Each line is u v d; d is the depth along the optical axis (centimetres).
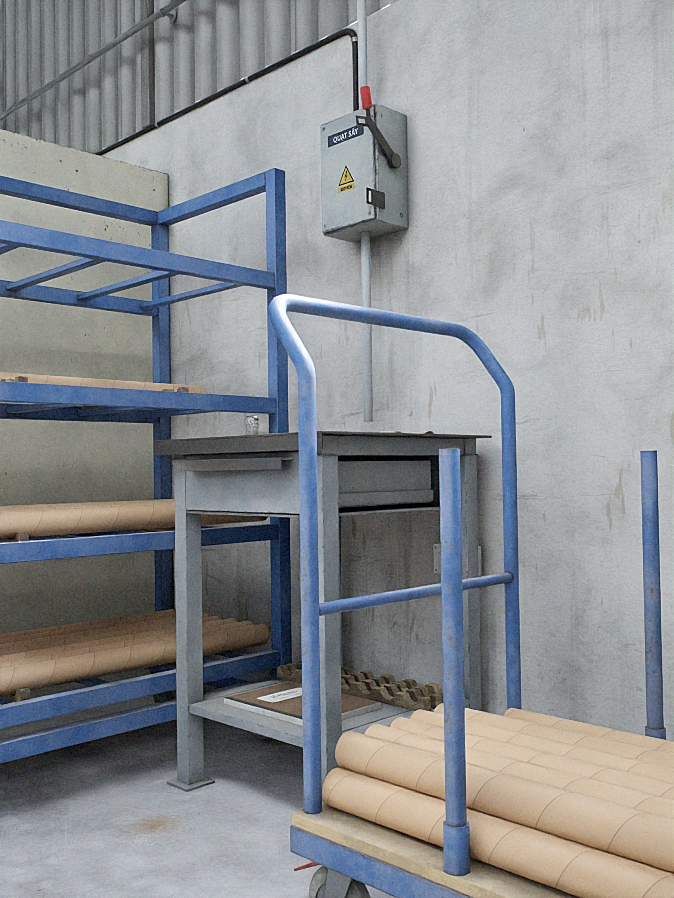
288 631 241.5
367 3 246.5
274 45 272.0
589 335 195.9
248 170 279.1
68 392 197.8
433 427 226.4
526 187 207.5
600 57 194.5
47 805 195.0
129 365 296.2
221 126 289.0
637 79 188.5
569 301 199.4
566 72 200.4
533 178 206.2
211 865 164.1
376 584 239.8
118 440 292.4
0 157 266.7
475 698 207.4
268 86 272.7
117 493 291.6
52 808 193.2
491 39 214.8
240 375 281.2
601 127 194.2
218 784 206.5
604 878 102.2
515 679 171.8
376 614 239.7
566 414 199.7
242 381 280.4
